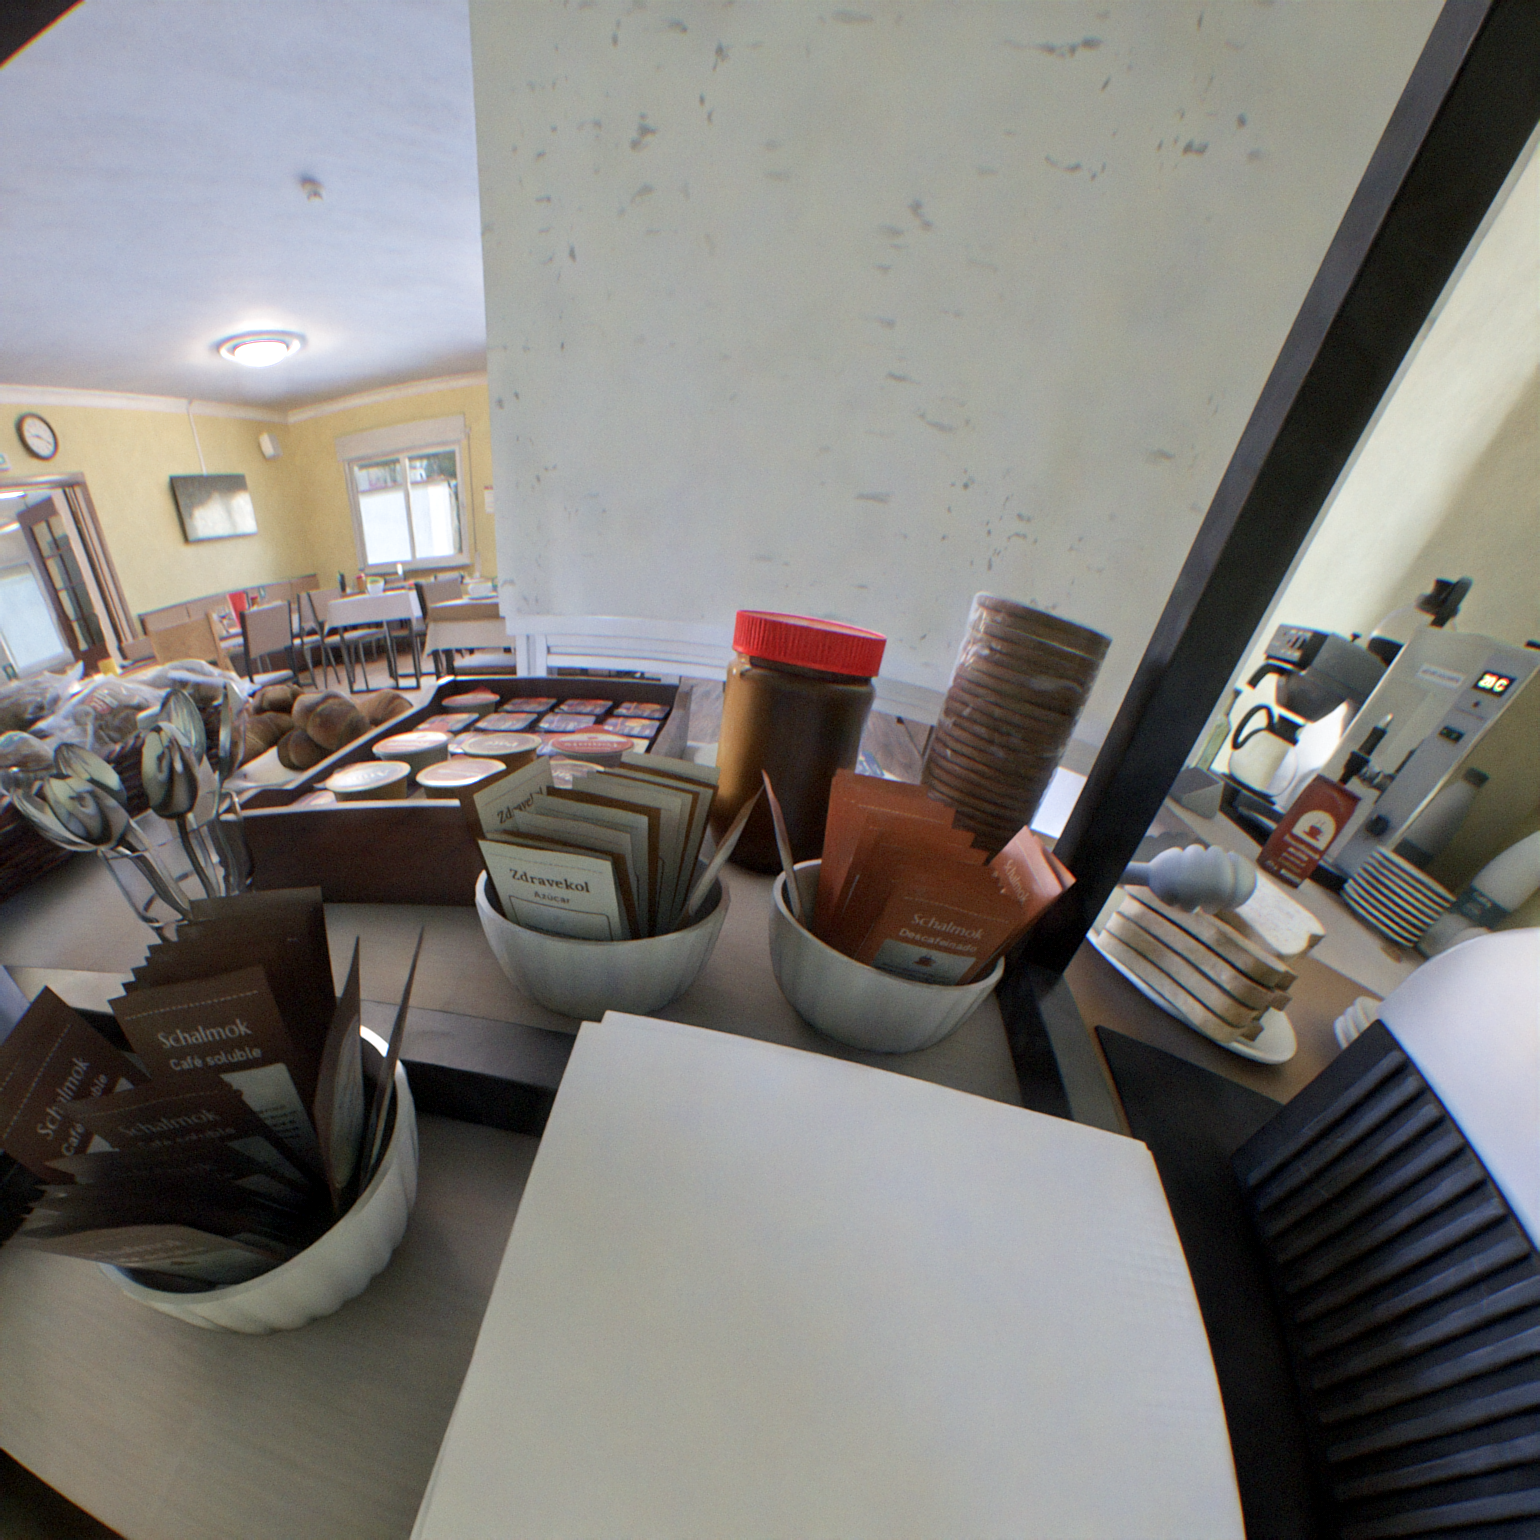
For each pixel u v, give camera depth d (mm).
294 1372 170
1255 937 256
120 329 1267
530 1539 83
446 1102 214
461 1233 199
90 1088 129
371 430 3175
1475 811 419
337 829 274
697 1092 132
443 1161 215
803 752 269
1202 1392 94
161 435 2299
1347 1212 144
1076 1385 97
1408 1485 99
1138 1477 86
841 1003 218
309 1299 142
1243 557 95
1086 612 431
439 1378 172
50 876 385
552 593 602
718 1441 92
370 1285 187
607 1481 88
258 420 2839
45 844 329
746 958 290
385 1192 147
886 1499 87
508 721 418
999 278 207
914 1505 86
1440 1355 101
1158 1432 91
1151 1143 233
